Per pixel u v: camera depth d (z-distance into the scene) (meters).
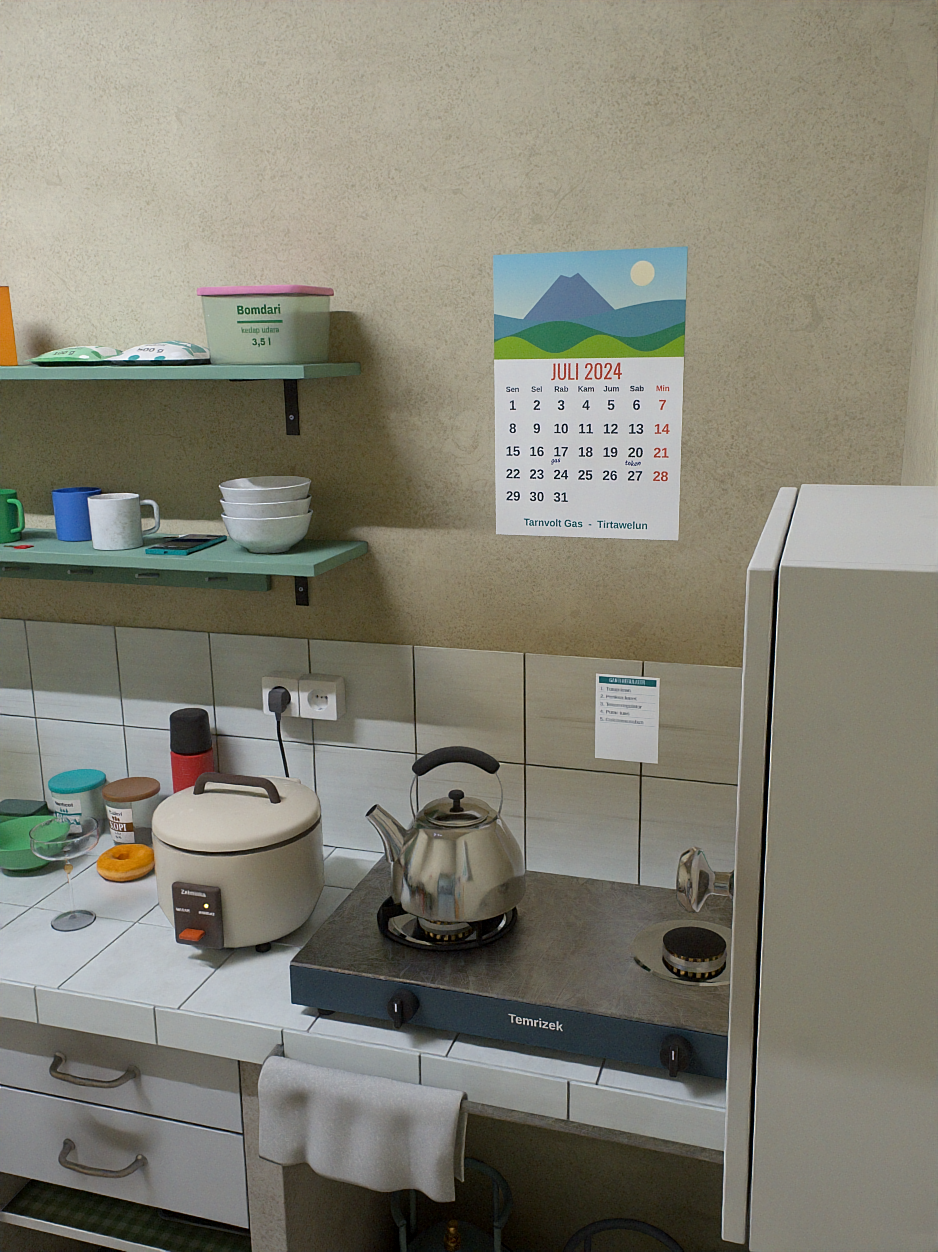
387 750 2.050
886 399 1.663
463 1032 1.514
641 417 1.774
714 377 1.728
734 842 1.882
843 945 0.541
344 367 1.830
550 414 1.816
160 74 1.883
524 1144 2.158
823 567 0.503
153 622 2.138
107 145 1.940
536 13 1.686
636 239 1.716
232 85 1.850
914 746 0.509
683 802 1.893
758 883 0.547
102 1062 1.714
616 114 1.684
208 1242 1.820
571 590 1.875
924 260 1.503
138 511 1.930
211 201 1.907
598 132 1.697
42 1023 1.697
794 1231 0.584
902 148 1.584
